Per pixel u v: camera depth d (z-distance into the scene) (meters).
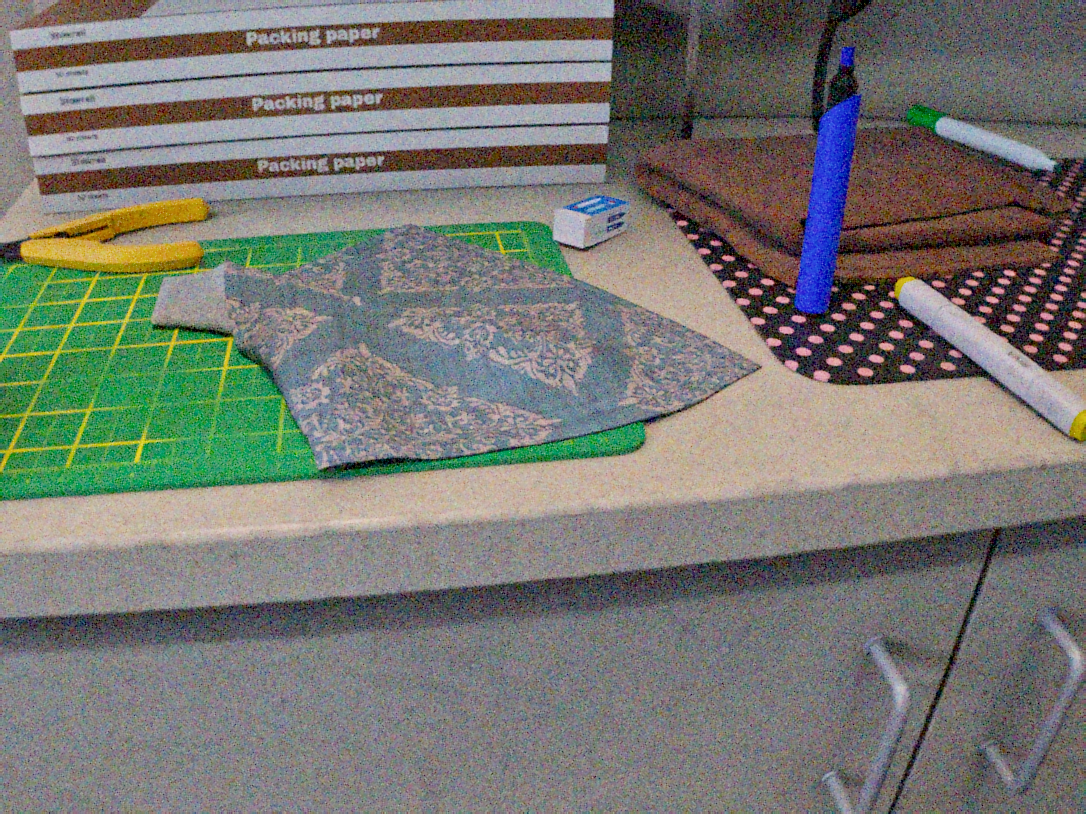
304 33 0.525
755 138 0.582
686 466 0.345
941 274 0.482
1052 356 0.414
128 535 0.309
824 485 0.339
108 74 0.519
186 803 0.416
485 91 0.558
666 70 0.707
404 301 0.445
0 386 0.381
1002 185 0.538
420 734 0.412
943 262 0.489
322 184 0.573
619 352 0.404
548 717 0.418
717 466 0.345
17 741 0.383
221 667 0.375
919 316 0.432
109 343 0.413
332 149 0.563
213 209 0.558
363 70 0.542
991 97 0.752
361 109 0.552
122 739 0.389
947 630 0.432
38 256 0.478
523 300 0.447
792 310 0.447
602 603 0.387
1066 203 0.560
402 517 0.320
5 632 0.351
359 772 0.420
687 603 0.394
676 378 0.395
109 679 0.371
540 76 0.558
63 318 0.433
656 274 0.483
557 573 0.340
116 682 0.372
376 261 0.483
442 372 0.386
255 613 0.363
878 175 0.527
